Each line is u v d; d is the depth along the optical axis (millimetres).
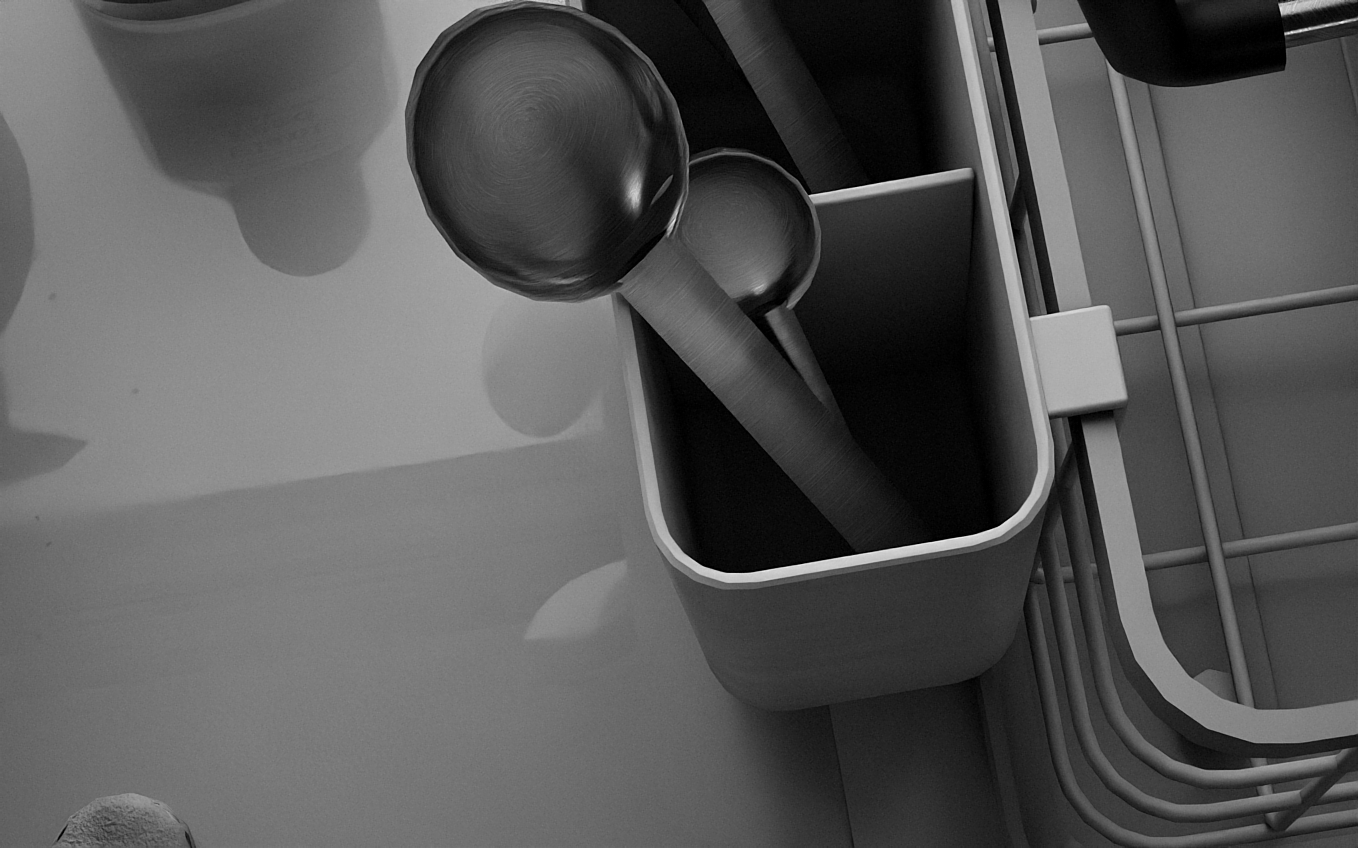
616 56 473
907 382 605
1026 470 510
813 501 540
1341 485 615
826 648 537
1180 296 624
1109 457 488
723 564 597
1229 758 600
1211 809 546
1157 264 610
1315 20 554
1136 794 547
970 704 608
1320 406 620
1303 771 516
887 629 529
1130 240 629
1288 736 476
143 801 584
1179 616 608
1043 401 488
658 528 487
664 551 486
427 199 463
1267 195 632
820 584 488
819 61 612
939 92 555
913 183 511
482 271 476
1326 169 633
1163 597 609
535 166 482
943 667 570
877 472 546
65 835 582
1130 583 483
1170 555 597
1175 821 547
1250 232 630
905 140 617
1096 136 636
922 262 546
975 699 608
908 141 616
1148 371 622
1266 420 619
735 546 599
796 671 552
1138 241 629
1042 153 502
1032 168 502
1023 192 513
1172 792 599
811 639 527
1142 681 484
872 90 620
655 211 493
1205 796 598
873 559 483
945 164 567
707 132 621
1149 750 517
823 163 563
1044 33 626
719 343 506
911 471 600
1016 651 606
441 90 461
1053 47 641
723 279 516
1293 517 613
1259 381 621
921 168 612
